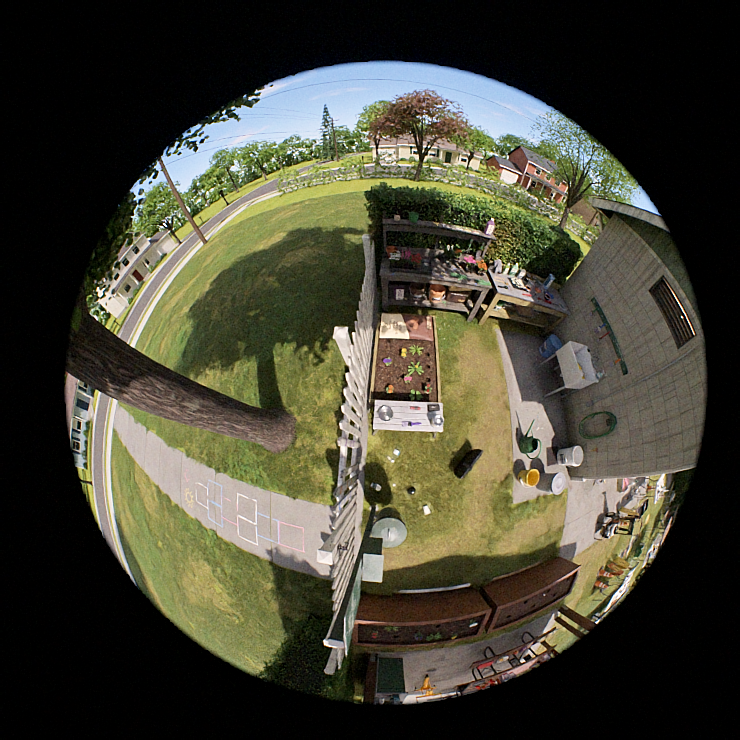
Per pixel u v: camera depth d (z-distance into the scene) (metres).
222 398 1.201
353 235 3.905
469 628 0.773
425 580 1.519
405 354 2.289
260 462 2.055
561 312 2.069
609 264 0.981
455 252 2.003
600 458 1.333
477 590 1.315
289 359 2.622
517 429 2.215
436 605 1.147
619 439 1.071
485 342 2.686
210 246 5.295
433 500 1.956
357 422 1.894
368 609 1.110
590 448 1.568
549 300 2.082
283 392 2.446
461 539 1.734
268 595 1.261
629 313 0.884
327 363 2.568
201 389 0.971
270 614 1.045
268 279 3.410
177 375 0.757
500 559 1.533
